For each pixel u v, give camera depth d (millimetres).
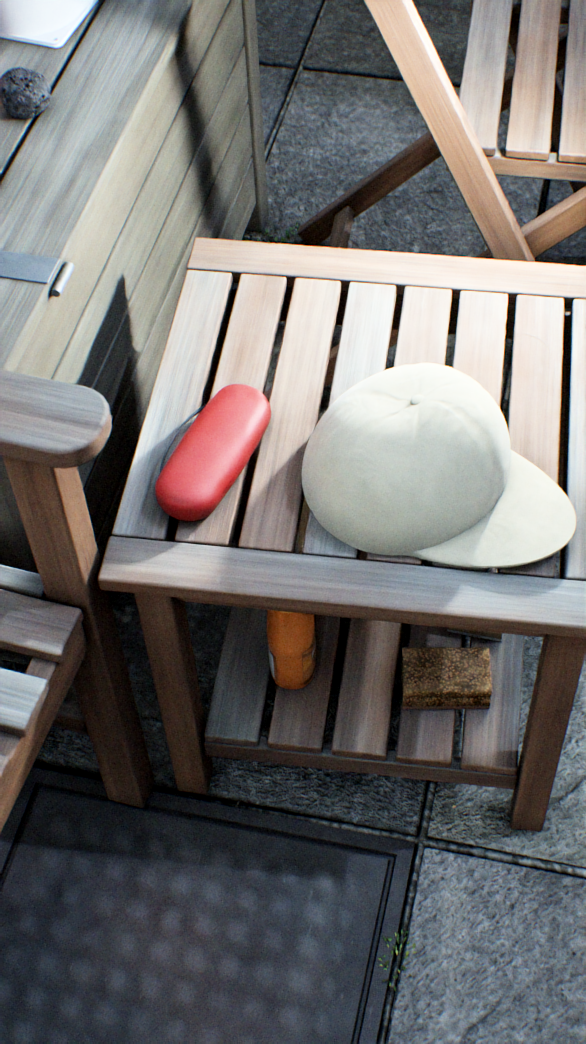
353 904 1474
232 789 1559
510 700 1483
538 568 1195
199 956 1440
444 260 1442
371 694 1492
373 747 1452
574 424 1297
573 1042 1378
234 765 1577
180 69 1615
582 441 1284
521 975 1421
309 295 1414
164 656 1328
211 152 1804
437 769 1453
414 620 1182
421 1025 1392
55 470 1080
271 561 1205
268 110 2344
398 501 1160
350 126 2312
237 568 1201
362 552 1610
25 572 1266
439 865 1497
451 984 1417
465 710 1478
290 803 1546
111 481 1610
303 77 2401
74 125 1434
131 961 1441
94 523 1572
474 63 1620
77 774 1583
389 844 1513
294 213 2176
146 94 1472
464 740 1455
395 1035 1386
